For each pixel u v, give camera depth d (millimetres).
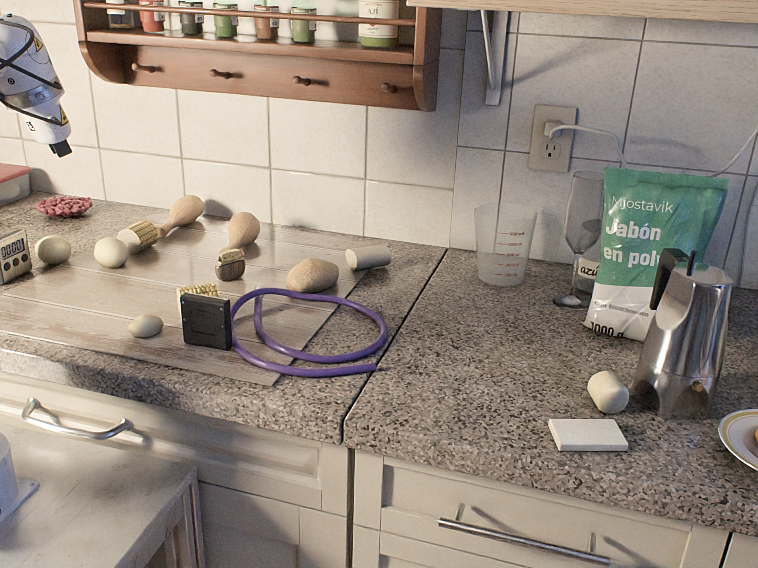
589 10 790
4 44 886
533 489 863
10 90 917
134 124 1505
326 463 944
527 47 1210
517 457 808
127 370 948
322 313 1111
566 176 1274
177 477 969
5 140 1622
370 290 1203
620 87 1191
